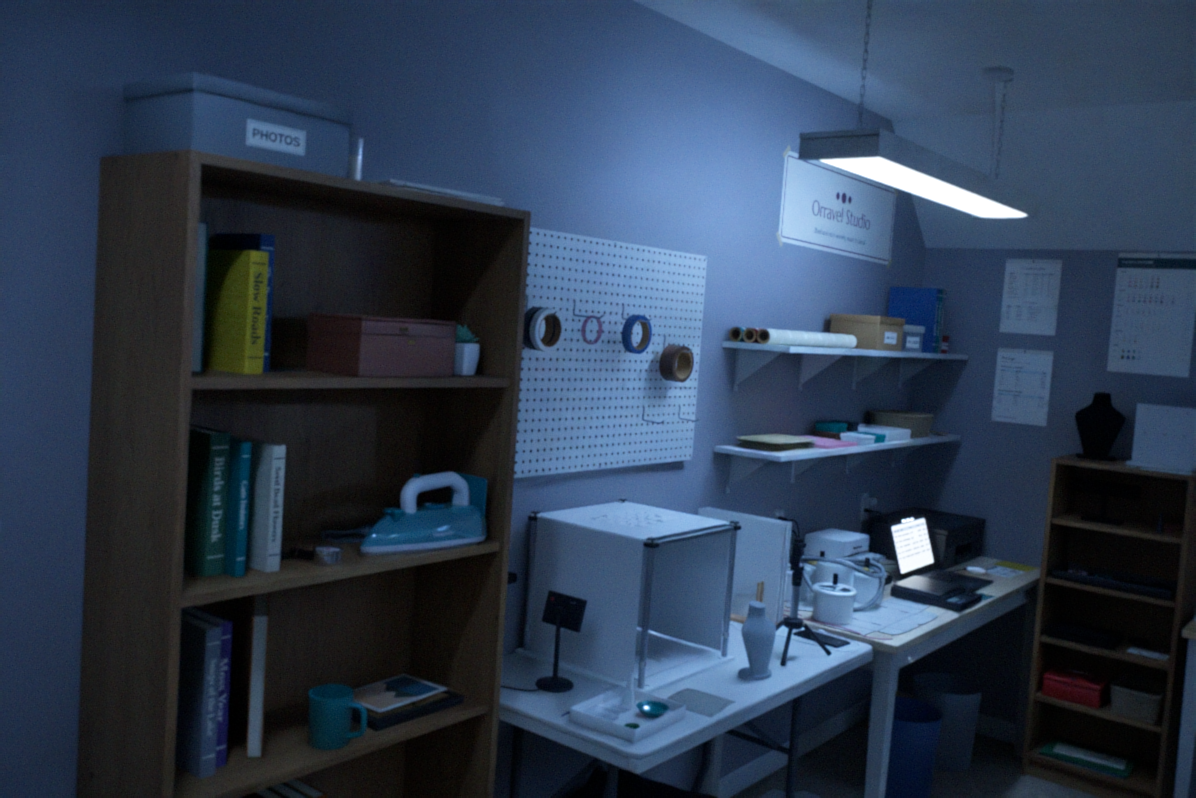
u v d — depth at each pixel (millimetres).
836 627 3097
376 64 2185
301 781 2066
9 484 1700
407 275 2266
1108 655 3791
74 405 1769
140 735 1684
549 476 2733
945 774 3931
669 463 3152
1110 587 3790
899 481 4512
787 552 3085
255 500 1847
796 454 3262
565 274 2671
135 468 1688
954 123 3986
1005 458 4296
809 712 4045
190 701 1800
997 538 4318
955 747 3945
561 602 2451
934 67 3285
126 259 1701
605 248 2785
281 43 2009
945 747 3948
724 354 3333
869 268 4089
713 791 3388
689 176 3094
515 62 2497
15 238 1672
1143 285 3970
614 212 2838
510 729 2707
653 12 2889
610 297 2821
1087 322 4098
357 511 2221
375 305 2207
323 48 2082
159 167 1636
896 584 3515
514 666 2567
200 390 1915
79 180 1741
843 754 4054
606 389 2845
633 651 2448
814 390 3829
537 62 2555
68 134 1720
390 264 2227
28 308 1698
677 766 3346
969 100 3694
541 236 2589
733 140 3258
